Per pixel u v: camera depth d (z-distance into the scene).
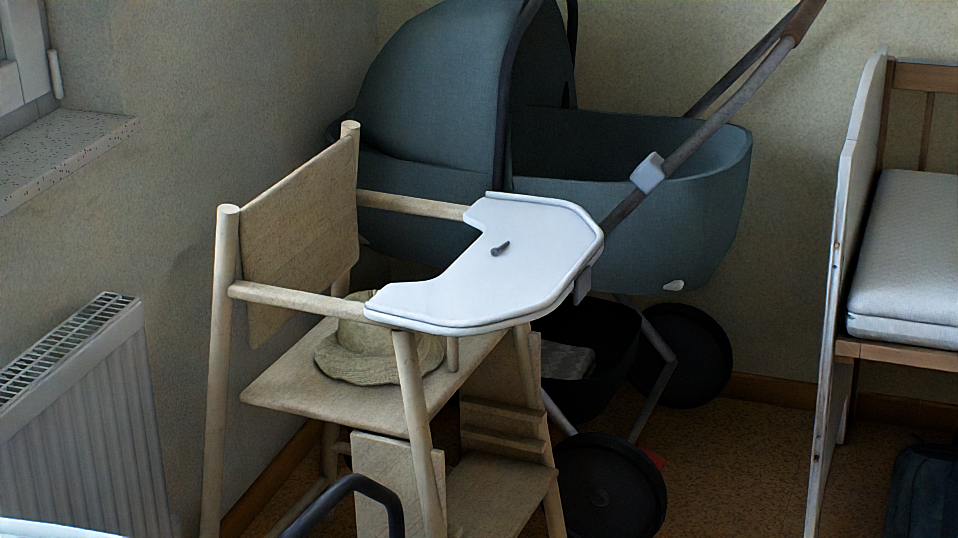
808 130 2.883
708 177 2.472
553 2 2.697
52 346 2.020
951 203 2.618
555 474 2.451
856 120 2.295
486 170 2.561
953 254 2.426
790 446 3.014
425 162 2.622
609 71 2.973
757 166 2.952
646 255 2.545
